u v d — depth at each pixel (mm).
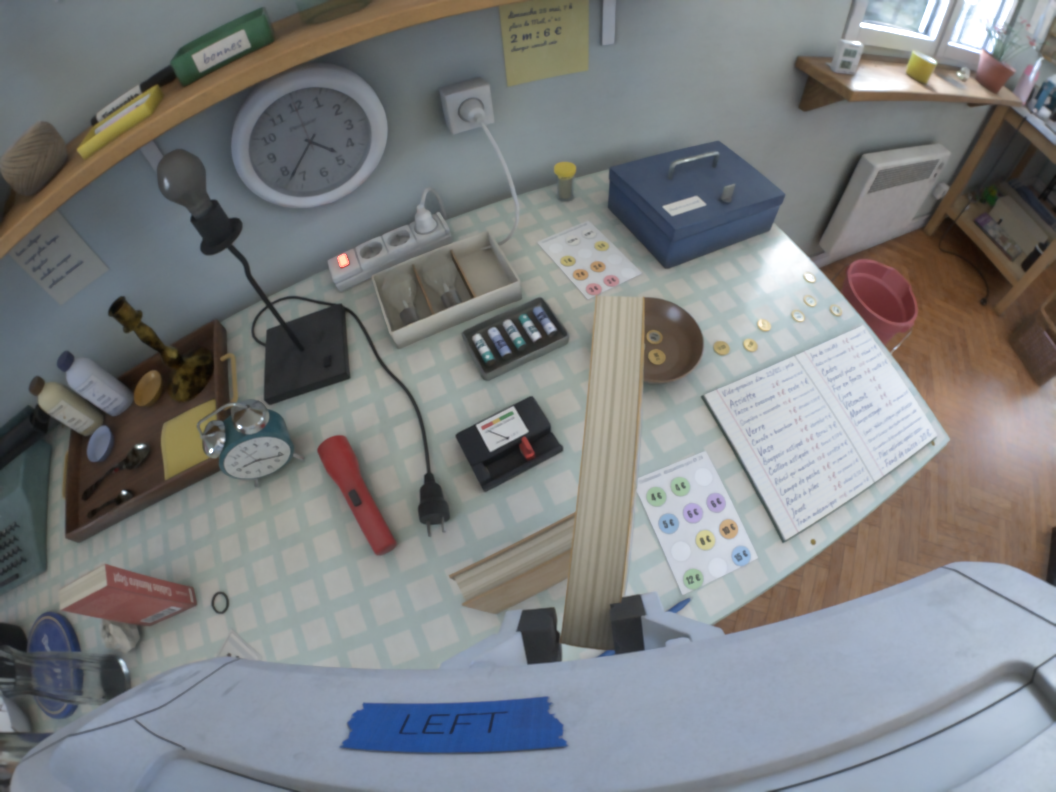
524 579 348
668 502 534
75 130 344
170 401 642
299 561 523
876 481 521
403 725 65
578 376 621
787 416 568
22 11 174
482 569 338
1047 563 1006
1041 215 1454
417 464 576
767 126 903
